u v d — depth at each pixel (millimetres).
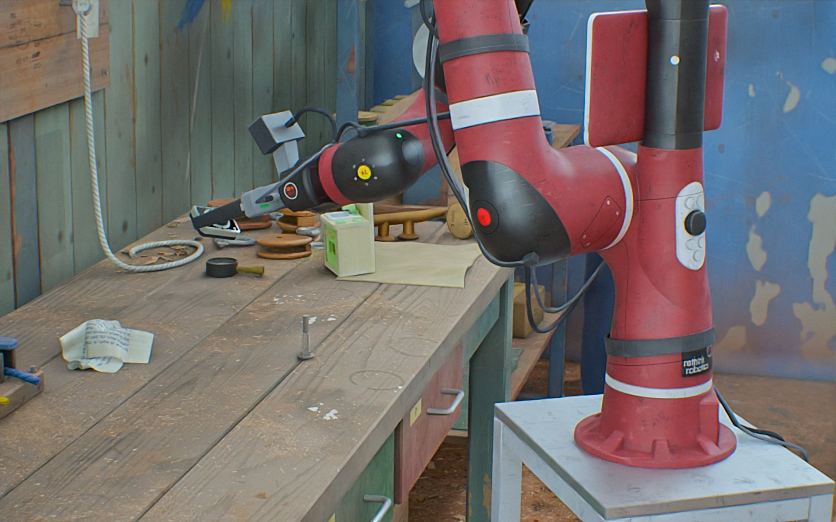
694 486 2020
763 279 5151
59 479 1965
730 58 5018
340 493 2027
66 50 2852
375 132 2233
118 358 2403
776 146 5047
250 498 1918
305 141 4339
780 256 5122
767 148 5055
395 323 2634
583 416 2267
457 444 4536
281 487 1953
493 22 1981
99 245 3102
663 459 2079
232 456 2050
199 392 2289
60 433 2119
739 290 5176
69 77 2872
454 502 4134
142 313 2670
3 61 2628
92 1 2800
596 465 2087
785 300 5150
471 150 1996
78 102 2965
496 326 3271
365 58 4862
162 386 2312
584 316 4855
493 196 1989
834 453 4547
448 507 4099
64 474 1981
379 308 2719
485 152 1986
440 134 2305
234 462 2030
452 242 3180
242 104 3834
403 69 5262
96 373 2363
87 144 3017
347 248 2899
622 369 2110
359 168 2221
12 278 2761
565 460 2103
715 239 5157
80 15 2809
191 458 2042
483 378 3303
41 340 2517
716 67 2139
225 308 2706
